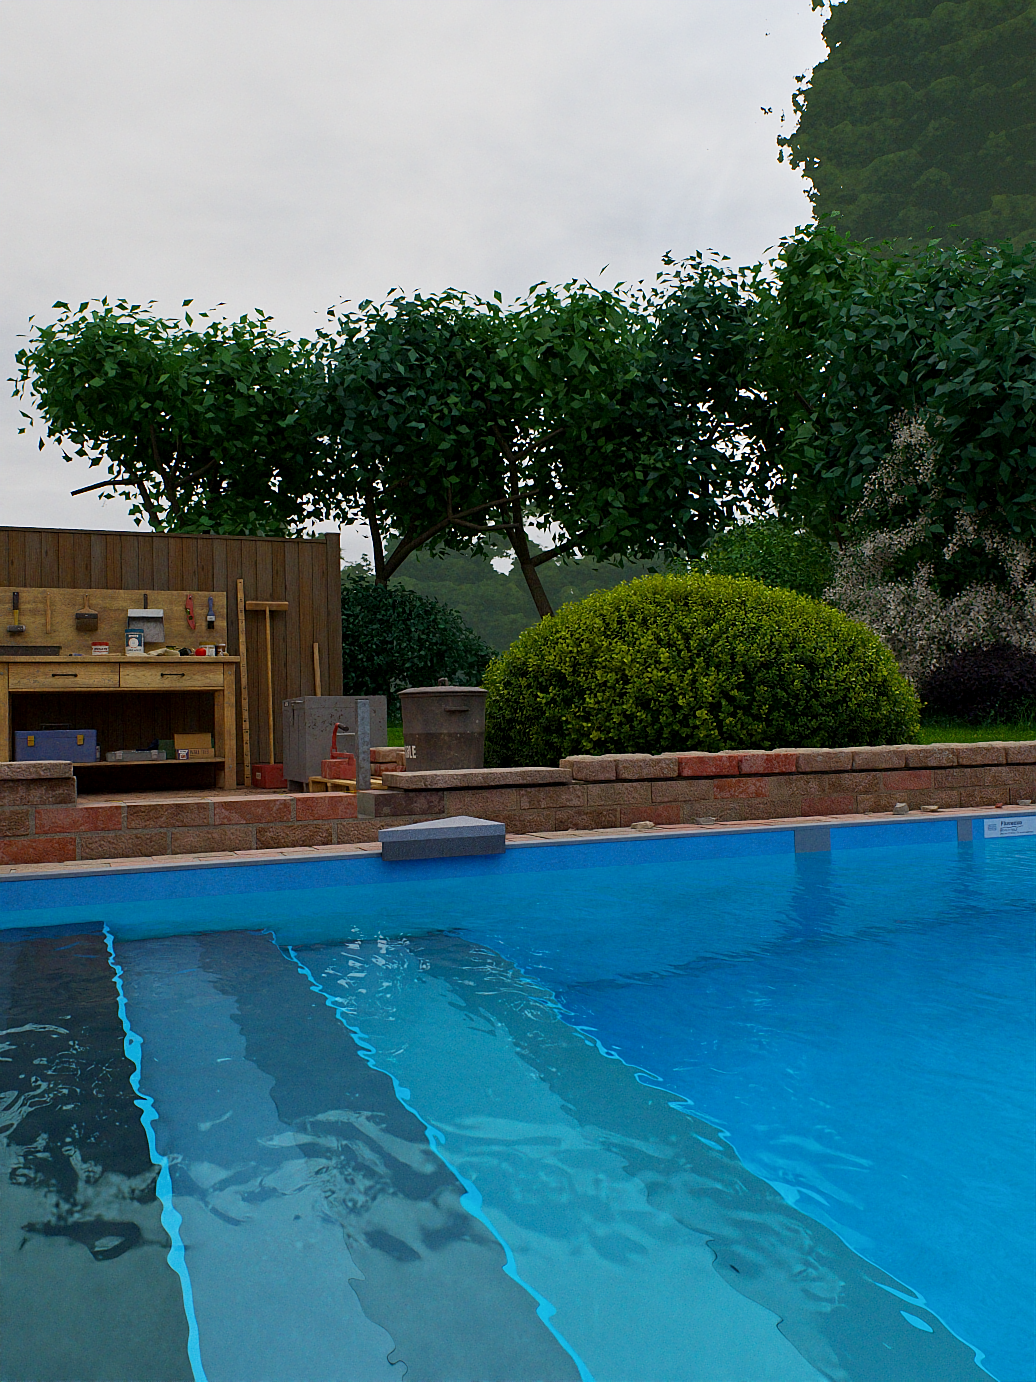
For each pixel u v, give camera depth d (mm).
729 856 3389
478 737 5302
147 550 8079
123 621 7914
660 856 3304
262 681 8333
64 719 7829
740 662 5201
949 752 4248
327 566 8545
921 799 4198
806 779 4017
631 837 3270
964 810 3944
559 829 3660
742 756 3924
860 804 4094
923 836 3655
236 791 7374
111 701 7945
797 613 5572
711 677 5130
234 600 8285
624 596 5834
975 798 4289
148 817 3202
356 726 3710
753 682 5157
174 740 7742
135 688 7366
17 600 7638
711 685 5150
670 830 3446
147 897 2782
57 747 7240
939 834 3679
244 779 8255
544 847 3172
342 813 3404
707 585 5899
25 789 3089
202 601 8116
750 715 5122
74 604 7803
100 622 7859
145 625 7936
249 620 8318
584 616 5733
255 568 8353
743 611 5512
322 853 3013
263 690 8333
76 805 3136
